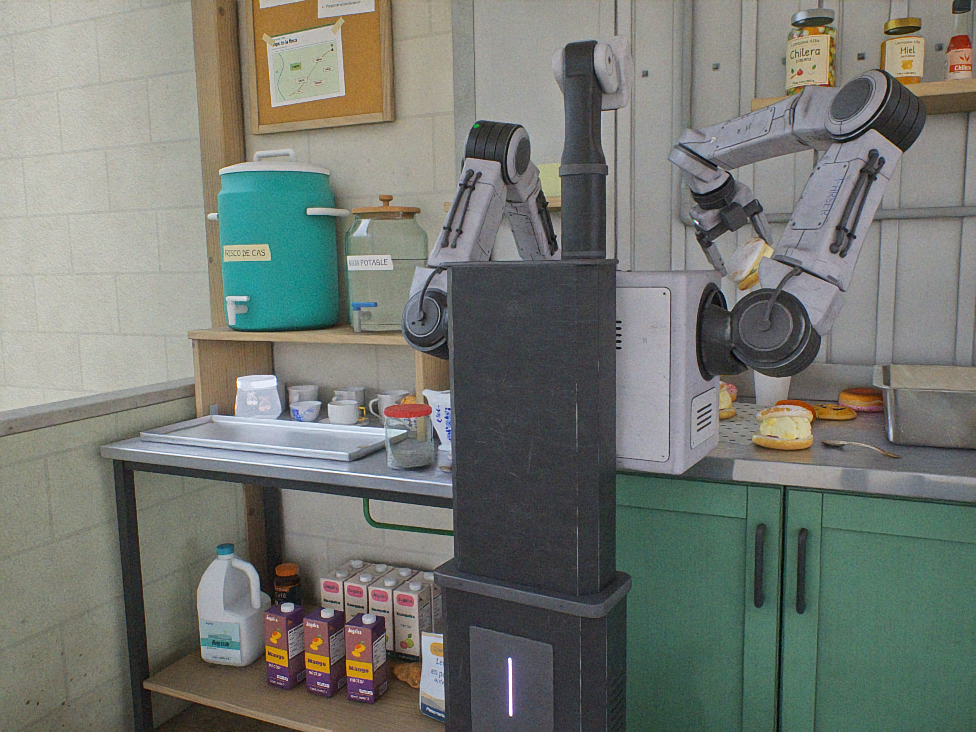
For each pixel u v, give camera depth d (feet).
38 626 6.164
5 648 5.933
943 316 5.682
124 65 8.491
